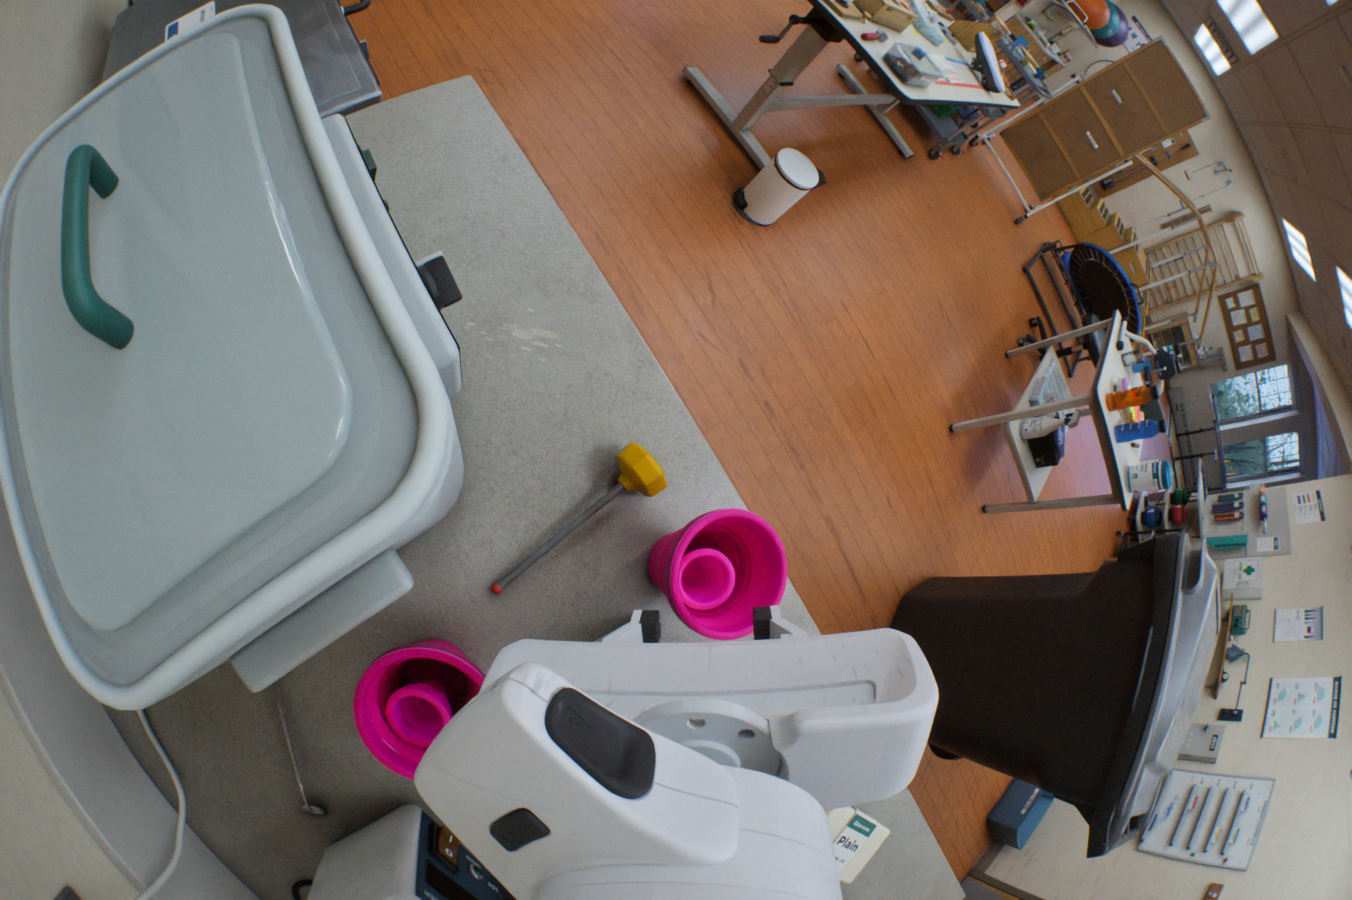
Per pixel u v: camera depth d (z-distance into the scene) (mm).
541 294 369
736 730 150
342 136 219
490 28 1350
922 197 2163
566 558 347
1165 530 2374
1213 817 738
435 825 247
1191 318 3985
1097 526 2618
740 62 1810
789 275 1656
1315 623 821
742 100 1752
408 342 152
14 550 123
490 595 322
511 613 325
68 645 74
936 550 1765
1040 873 1376
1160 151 3225
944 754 1491
